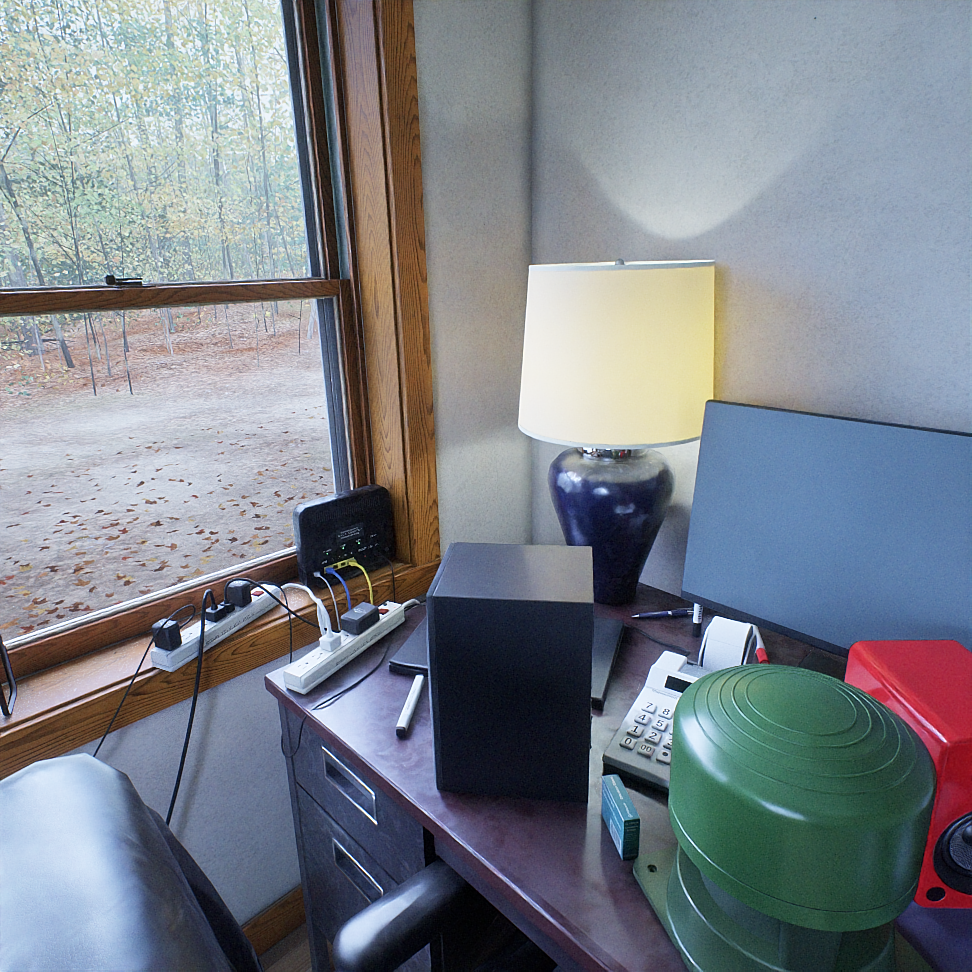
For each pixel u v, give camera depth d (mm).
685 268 1146
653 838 873
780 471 1095
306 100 1398
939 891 766
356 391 1569
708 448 1177
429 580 1649
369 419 1589
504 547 995
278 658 1420
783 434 1083
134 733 1242
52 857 396
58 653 1250
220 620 1313
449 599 857
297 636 1418
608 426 1195
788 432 1077
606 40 1414
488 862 844
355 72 1339
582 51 1458
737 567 1171
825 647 1086
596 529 1340
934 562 963
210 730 1347
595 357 1173
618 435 1196
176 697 1262
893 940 686
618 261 1275
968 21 1016
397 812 1016
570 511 1352
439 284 1503
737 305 1346
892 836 583
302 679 1160
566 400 1217
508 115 1538
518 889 809
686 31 1297
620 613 1409
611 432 1197
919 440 954
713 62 1275
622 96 1417
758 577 1147
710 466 1179
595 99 1461
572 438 1225
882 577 1013
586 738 895
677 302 1154
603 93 1445
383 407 1541
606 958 730
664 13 1318
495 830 890
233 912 1481
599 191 1506
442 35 1378
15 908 371
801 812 585
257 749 1432
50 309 1129
